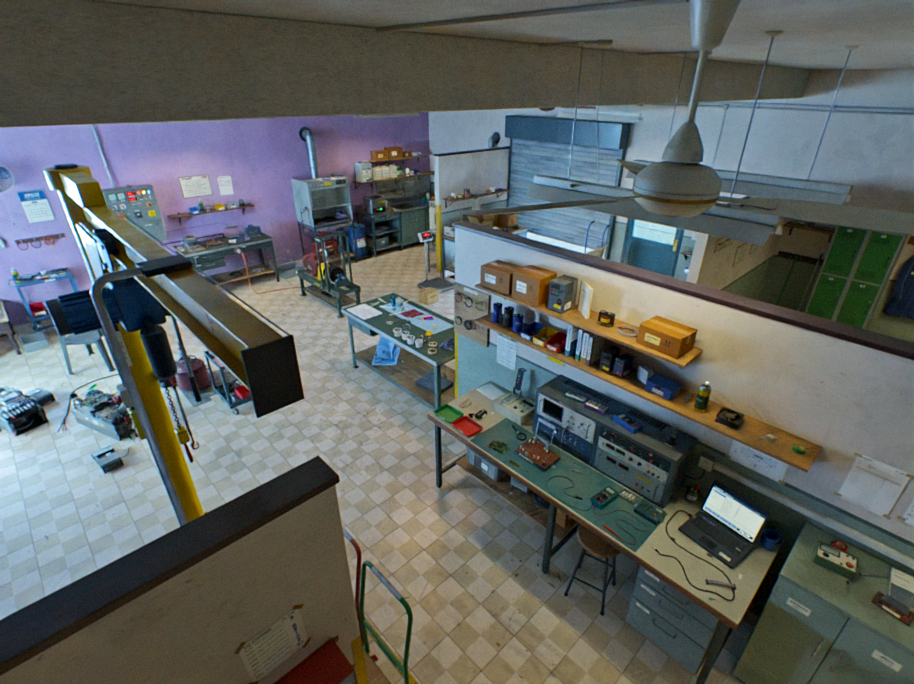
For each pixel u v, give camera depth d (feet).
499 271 11.565
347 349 21.239
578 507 10.064
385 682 8.938
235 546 4.218
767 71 15.513
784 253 20.933
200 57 4.940
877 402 7.590
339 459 15.065
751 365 8.790
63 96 4.335
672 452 9.655
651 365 10.278
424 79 6.851
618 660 9.908
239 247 25.980
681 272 24.525
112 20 4.386
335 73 5.950
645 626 9.589
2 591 11.071
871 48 8.244
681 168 3.872
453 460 15.088
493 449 11.611
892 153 17.521
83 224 8.068
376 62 6.269
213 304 4.144
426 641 10.197
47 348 20.995
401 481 14.268
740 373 8.980
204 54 4.955
